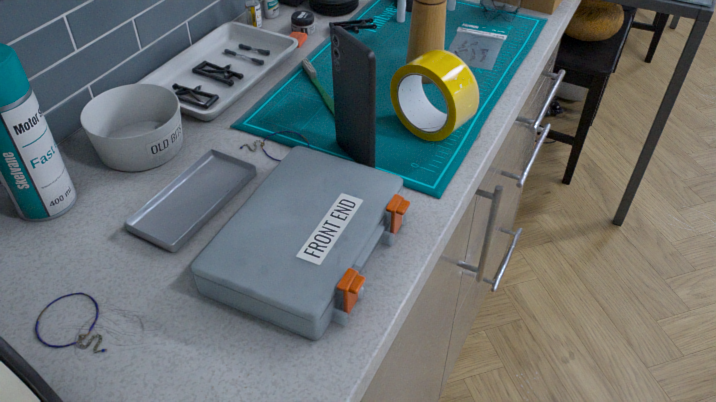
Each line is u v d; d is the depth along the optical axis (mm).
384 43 970
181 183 723
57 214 683
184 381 537
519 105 878
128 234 666
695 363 1576
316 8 1041
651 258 1839
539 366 1567
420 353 925
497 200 851
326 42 972
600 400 1499
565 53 1840
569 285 1761
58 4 714
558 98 2463
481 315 1682
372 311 593
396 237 665
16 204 665
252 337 571
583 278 1780
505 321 1668
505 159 1090
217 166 746
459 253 957
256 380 538
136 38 842
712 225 1942
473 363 1572
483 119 822
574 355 1591
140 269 630
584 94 2485
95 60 790
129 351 559
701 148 2230
